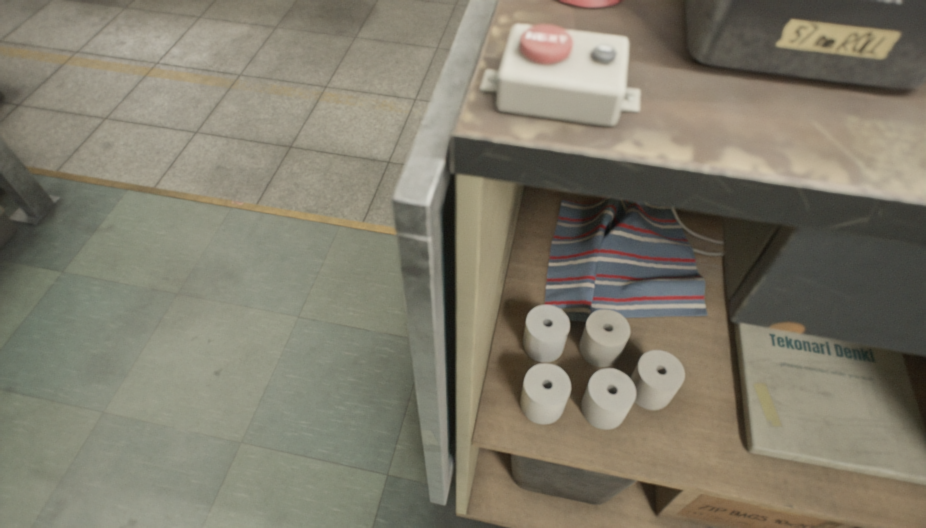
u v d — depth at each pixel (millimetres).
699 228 955
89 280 1388
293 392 1217
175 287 1378
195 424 1172
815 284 370
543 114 328
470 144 327
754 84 355
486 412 755
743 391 768
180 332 1303
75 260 1424
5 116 1758
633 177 321
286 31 2063
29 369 1243
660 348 816
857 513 683
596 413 719
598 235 890
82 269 1408
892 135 326
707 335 830
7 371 1239
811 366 781
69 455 1131
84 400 1201
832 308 384
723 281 889
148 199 1553
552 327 769
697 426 747
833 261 351
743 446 731
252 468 1119
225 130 1730
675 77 358
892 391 760
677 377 725
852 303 376
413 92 1853
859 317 386
